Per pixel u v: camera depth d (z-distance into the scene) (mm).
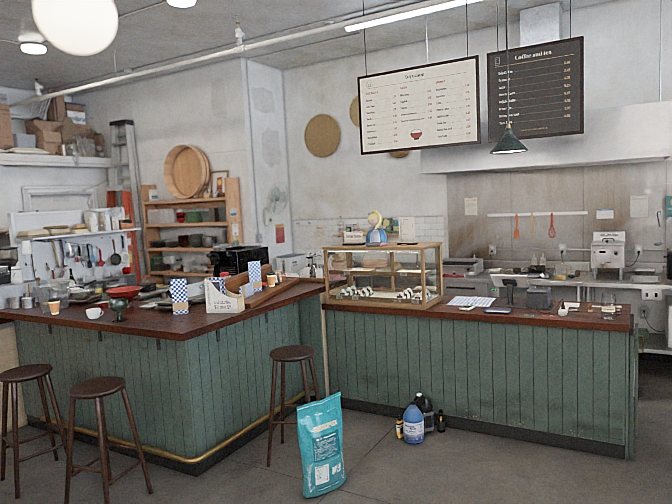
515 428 3739
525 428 3700
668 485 3090
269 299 3959
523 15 5141
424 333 3999
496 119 3960
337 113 6688
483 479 3258
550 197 5529
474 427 3893
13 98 7248
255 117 6556
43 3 1632
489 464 3432
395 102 4349
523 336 3629
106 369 3809
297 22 5178
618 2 5025
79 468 3053
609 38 5097
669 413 4042
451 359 3914
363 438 3893
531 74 3801
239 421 3826
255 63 6548
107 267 5895
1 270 4416
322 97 6770
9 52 5653
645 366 5093
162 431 3576
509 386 3719
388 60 6260
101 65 6352
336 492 3200
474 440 3771
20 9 4480
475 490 3143
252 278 4057
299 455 3686
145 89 7176
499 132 3961
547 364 3572
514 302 4021
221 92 6513
